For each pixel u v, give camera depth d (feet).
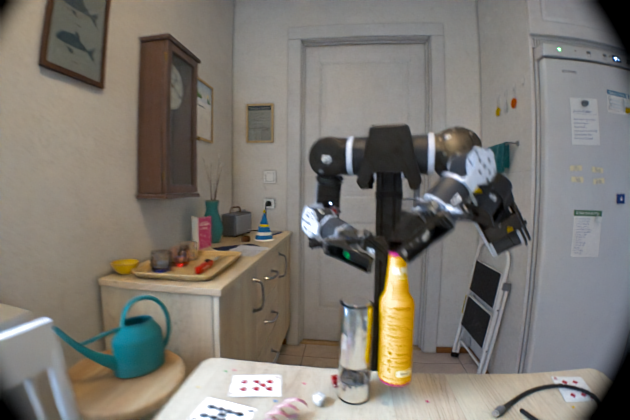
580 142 4.035
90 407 1.884
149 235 4.026
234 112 6.932
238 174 6.989
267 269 4.761
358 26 6.427
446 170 2.315
